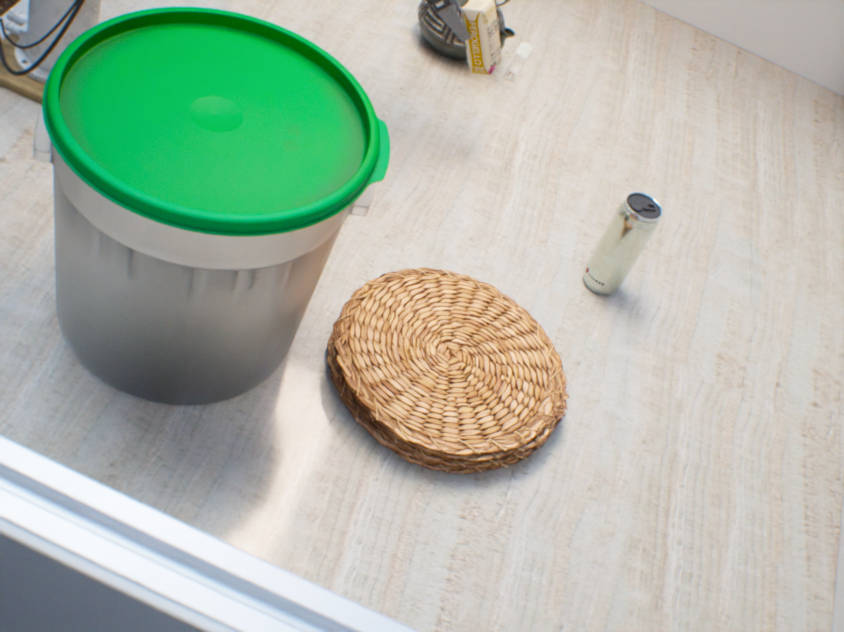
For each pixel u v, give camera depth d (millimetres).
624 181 1747
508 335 1395
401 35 1840
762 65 2117
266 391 1297
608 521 1310
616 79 1934
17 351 1236
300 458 1250
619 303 1561
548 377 1371
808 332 1636
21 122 1470
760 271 1697
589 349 1486
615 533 1302
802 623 1289
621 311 1551
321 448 1267
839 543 1383
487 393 1323
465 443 1266
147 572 514
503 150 1713
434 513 1252
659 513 1339
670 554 1303
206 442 1229
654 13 2128
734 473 1414
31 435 1173
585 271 1557
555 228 1627
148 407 1238
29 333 1256
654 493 1357
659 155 1821
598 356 1482
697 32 2127
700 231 1719
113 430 1206
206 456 1218
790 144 1960
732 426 1467
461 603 1187
